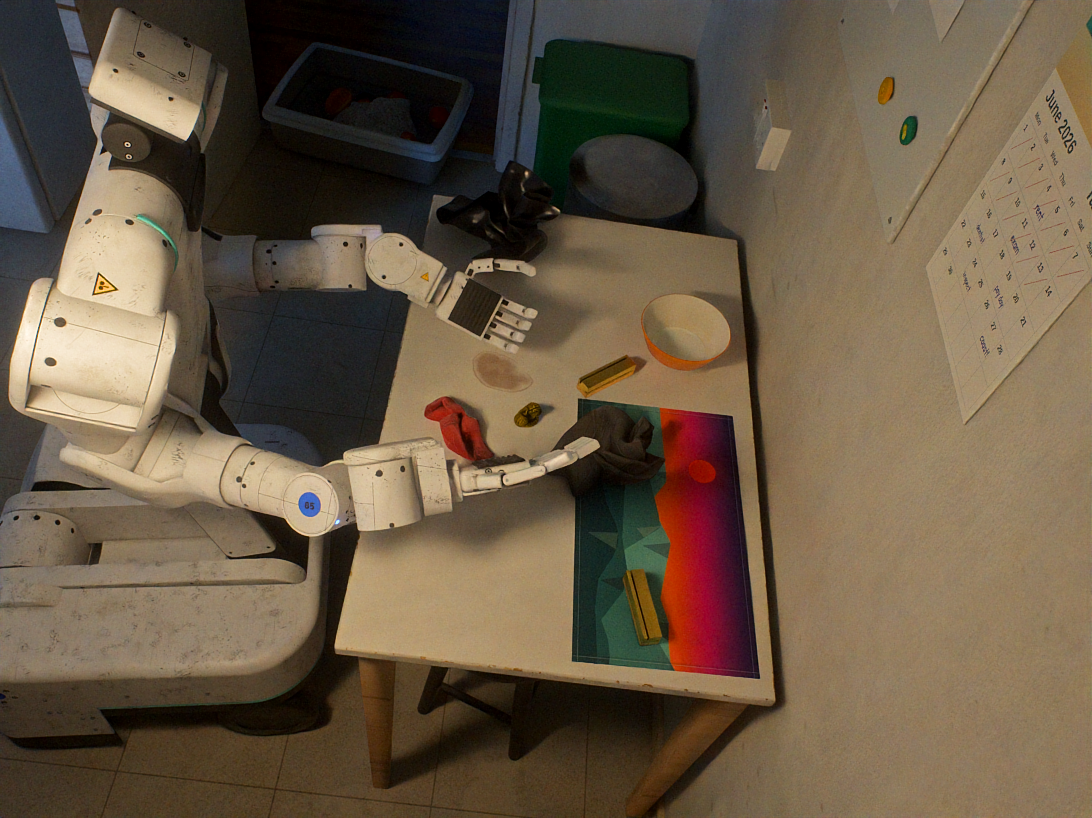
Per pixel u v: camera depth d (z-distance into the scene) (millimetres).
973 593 813
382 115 2917
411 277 1359
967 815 776
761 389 1532
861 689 1008
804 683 1172
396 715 1879
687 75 2482
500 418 1423
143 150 933
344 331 2471
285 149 2884
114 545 1746
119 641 1517
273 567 1615
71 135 2530
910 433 975
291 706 1701
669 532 1336
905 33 1109
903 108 1085
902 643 930
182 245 1000
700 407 1488
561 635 1222
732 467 1421
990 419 824
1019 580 749
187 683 1535
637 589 1246
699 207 2253
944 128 971
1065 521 701
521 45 2598
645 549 1314
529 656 1199
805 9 1579
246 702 1623
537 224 1701
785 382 1412
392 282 1355
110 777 1742
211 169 2573
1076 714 659
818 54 1472
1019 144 834
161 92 889
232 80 2590
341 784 1787
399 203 2802
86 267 888
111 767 1752
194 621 1553
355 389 2360
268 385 2333
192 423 1160
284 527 1640
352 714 1869
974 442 846
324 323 2479
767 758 1267
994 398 823
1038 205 790
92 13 1833
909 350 1004
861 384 1122
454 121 2830
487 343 1512
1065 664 678
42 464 1693
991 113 897
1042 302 765
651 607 1232
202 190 1061
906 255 1045
